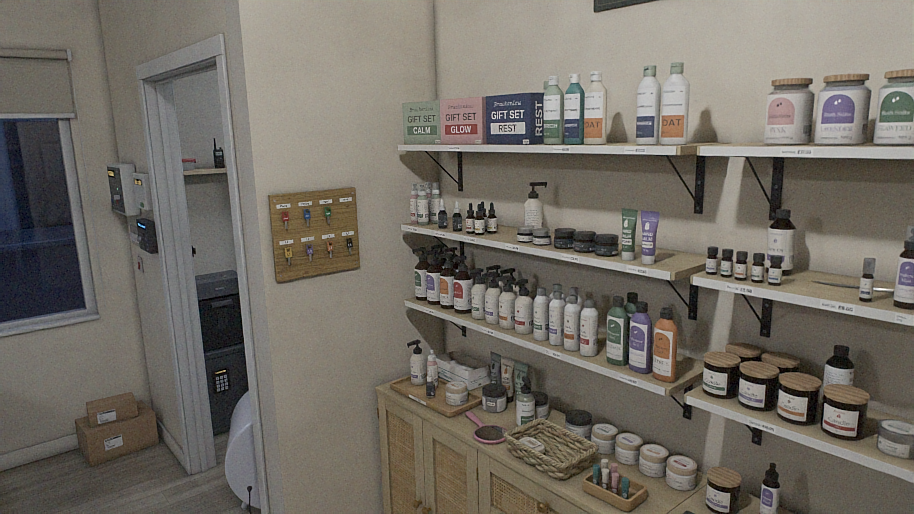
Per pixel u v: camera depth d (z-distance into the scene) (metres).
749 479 1.664
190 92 3.740
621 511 1.589
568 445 1.883
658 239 1.770
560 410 2.176
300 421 2.262
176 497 3.088
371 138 2.289
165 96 2.951
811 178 1.434
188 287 3.144
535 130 1.816
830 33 1.360
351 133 2.232
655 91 1.483
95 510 2.997
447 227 2.239
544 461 1.744
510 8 2.078
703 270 1.564
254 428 2.356
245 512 2.951
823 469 1.510
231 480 2.819
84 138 3.420
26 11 3.178
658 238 1.770
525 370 2.160
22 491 3.175
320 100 2.137
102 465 3.408
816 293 1.266
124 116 3.279
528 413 2.011
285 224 2.088
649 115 1.499
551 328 1.857
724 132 1.576
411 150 2.228
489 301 2.064
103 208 3.527
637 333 1.621
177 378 3.179
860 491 1.452
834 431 1.276
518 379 2.172
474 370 2.353
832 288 1.300
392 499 2.459
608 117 1.840
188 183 3.805
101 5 3.309
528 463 1.817
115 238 3.588
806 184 1.444
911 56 1.255
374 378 2.450
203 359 3.250
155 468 3.363
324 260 2.216
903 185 1.298
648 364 1.625
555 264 2.092
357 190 2.281
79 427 3.450
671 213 1.726
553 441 1.925
